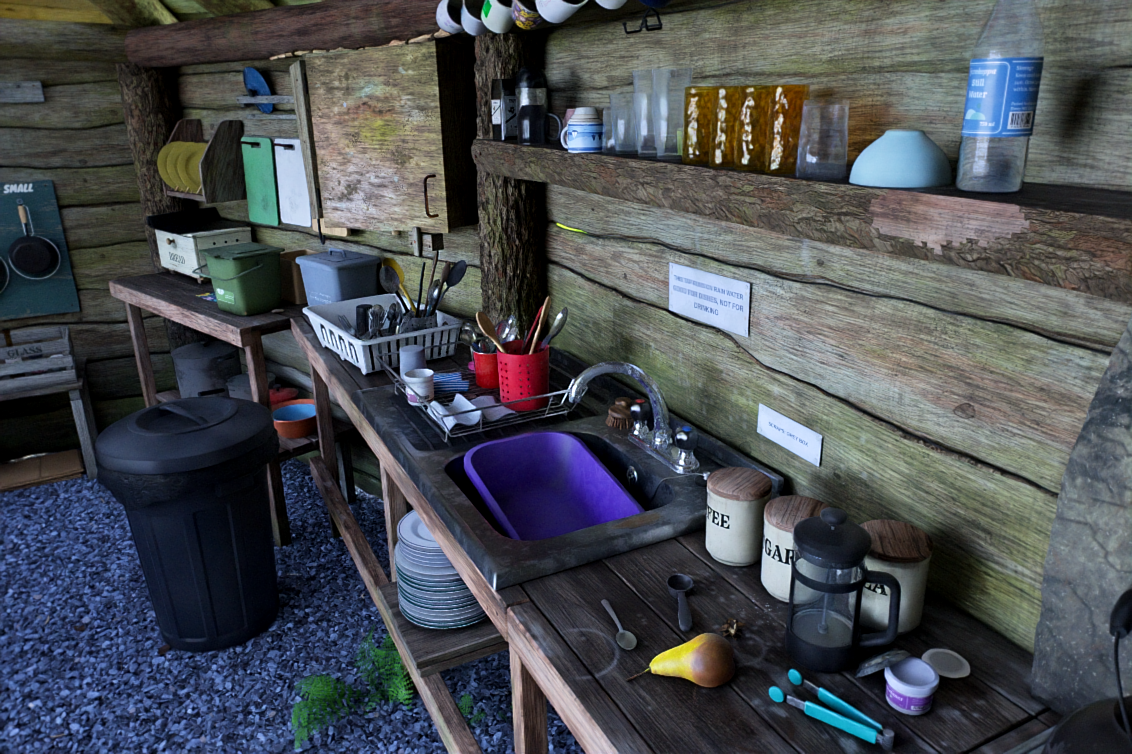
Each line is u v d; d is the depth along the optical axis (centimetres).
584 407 207.4
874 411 139.1
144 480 234.4
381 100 239.8
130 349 414.9
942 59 115.7
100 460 240.4
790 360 154.5
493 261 235.8
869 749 101.3
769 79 148.0
